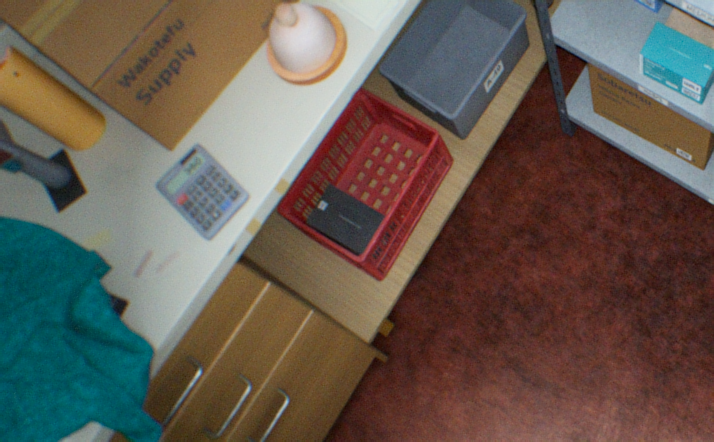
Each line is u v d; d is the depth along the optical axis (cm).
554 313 206.8
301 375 160.6
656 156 208.4
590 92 215.8
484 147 210.3
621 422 196.4
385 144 209.9
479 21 224.5
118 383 108.6
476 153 209.7
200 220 118.6
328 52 128.0
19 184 123.2
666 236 214.0
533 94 230.9
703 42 177.0
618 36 178.4
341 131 197.8
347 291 196.5
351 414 198.4
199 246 118.9
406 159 208.2
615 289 208.9
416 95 199.2
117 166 124.0
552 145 224.7
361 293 196.3
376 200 205.4
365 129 213.0
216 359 131.4
